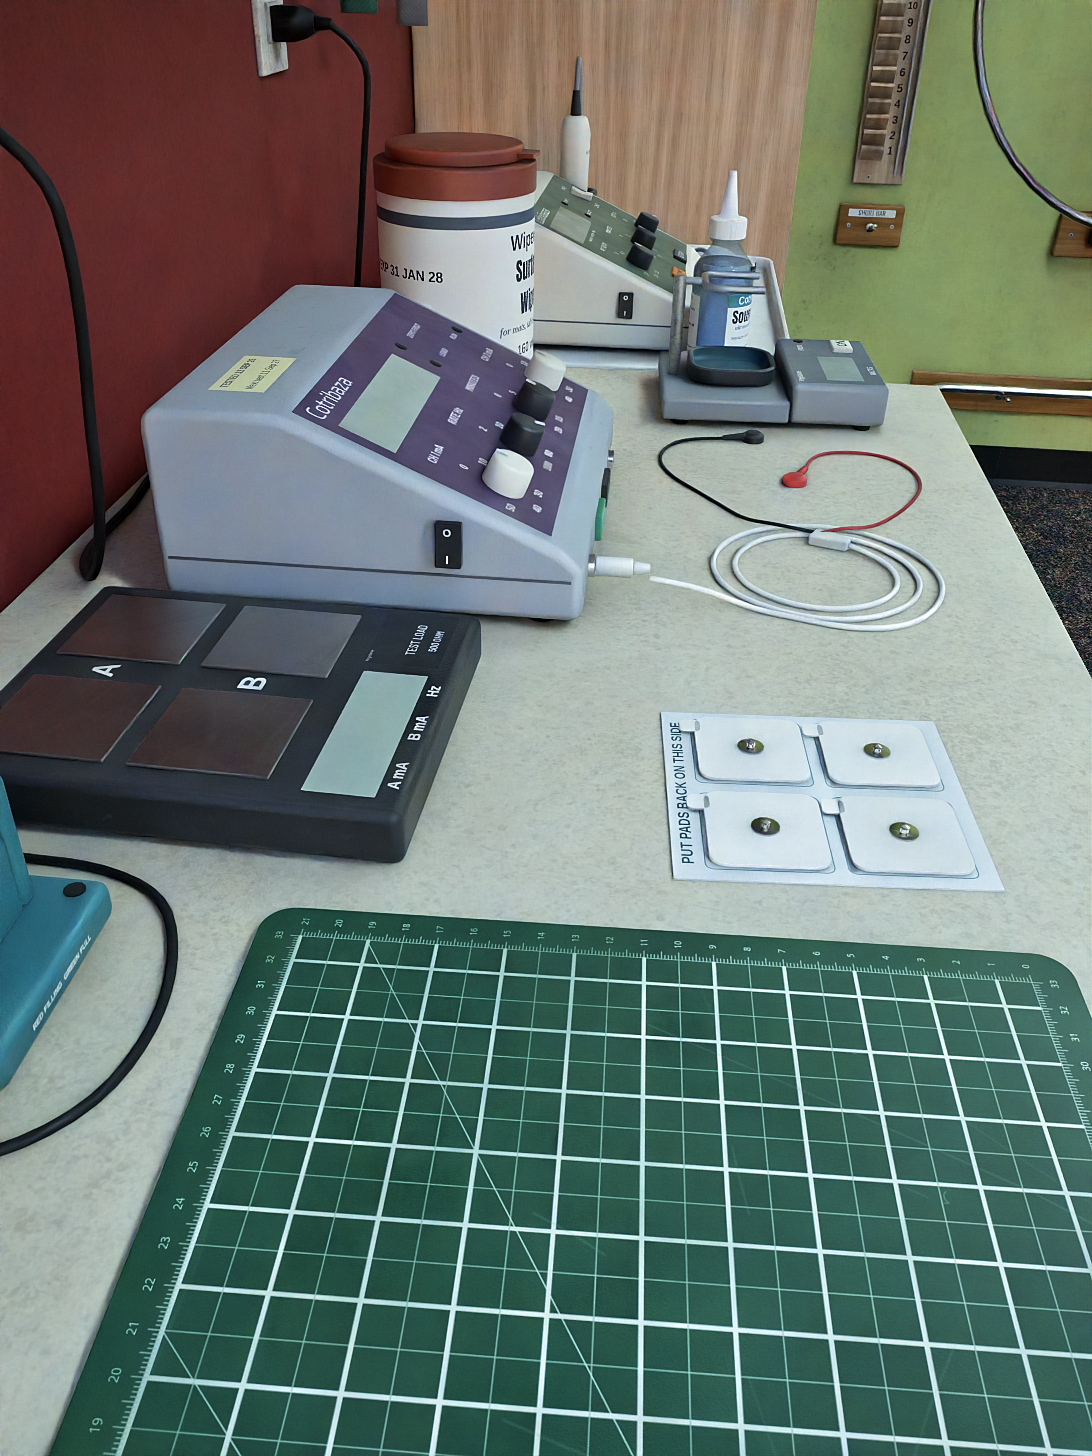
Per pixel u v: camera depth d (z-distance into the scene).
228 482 0.624
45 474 0.704
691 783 0.538
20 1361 0.316
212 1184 0.359
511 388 0.776
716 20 1.480
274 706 0.527
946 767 0.552
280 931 0.450
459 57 1.531
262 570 0.650
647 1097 0.389
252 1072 0.394
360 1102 0.385
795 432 0.927
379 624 0.595
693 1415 0.305
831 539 0.747
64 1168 0.366
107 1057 0.402
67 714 0.519
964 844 0.501
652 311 1.177
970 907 0.474
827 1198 0.359
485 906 0.469
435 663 0.563
